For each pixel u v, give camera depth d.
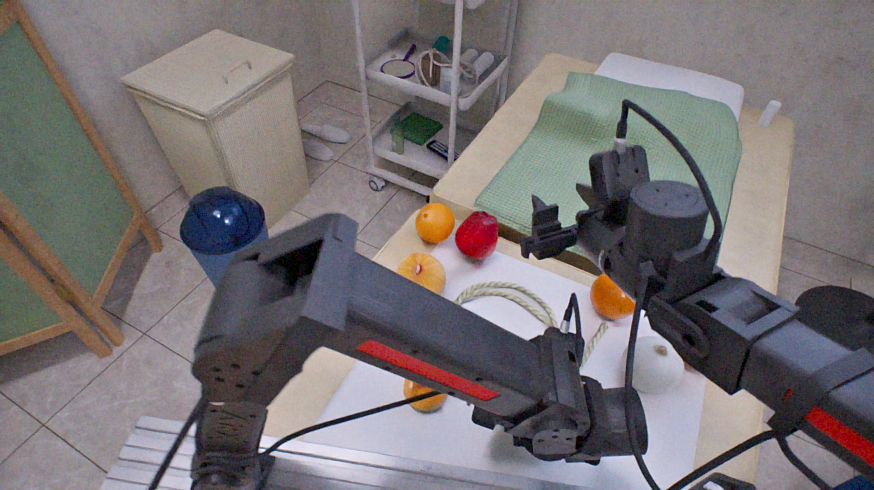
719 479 0.500
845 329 1.614
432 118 2.104
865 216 1.650
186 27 1.686
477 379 0.360
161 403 1.419
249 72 1.526
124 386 1.450
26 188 1.180
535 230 0.525
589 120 1.072
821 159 1.601
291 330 0.273
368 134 1.854
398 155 1.875
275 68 1.555
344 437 0.686
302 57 2.244
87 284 1.392
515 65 1.908
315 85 2.397
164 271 1.734
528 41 1.819
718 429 0.712
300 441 0.641
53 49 1.361
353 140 2.264
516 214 0.960
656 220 0.395
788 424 0.342
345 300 0.290
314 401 0.721
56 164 1.282
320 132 2.251
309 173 2.103
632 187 0.462
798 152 1.621
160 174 1.814
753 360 0.357
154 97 1.457
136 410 1.404
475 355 0.352
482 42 1.912
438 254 0.913
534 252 0.543
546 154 1.081
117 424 1.376
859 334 1.593
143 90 1.455
